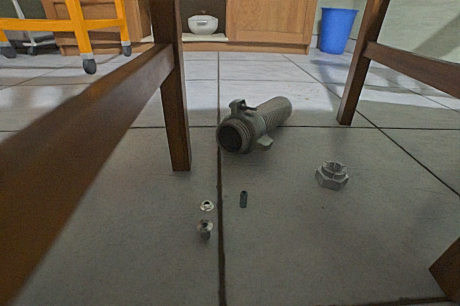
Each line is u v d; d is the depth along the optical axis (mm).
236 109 389
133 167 391
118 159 410
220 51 1426
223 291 225
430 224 298
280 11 1287
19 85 807
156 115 574
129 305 206
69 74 948
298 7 1279
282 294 221
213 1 1552
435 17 1001
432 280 231
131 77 140
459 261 205
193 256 256
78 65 1106
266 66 1092
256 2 1253
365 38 437
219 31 1671
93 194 331
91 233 272
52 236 68
